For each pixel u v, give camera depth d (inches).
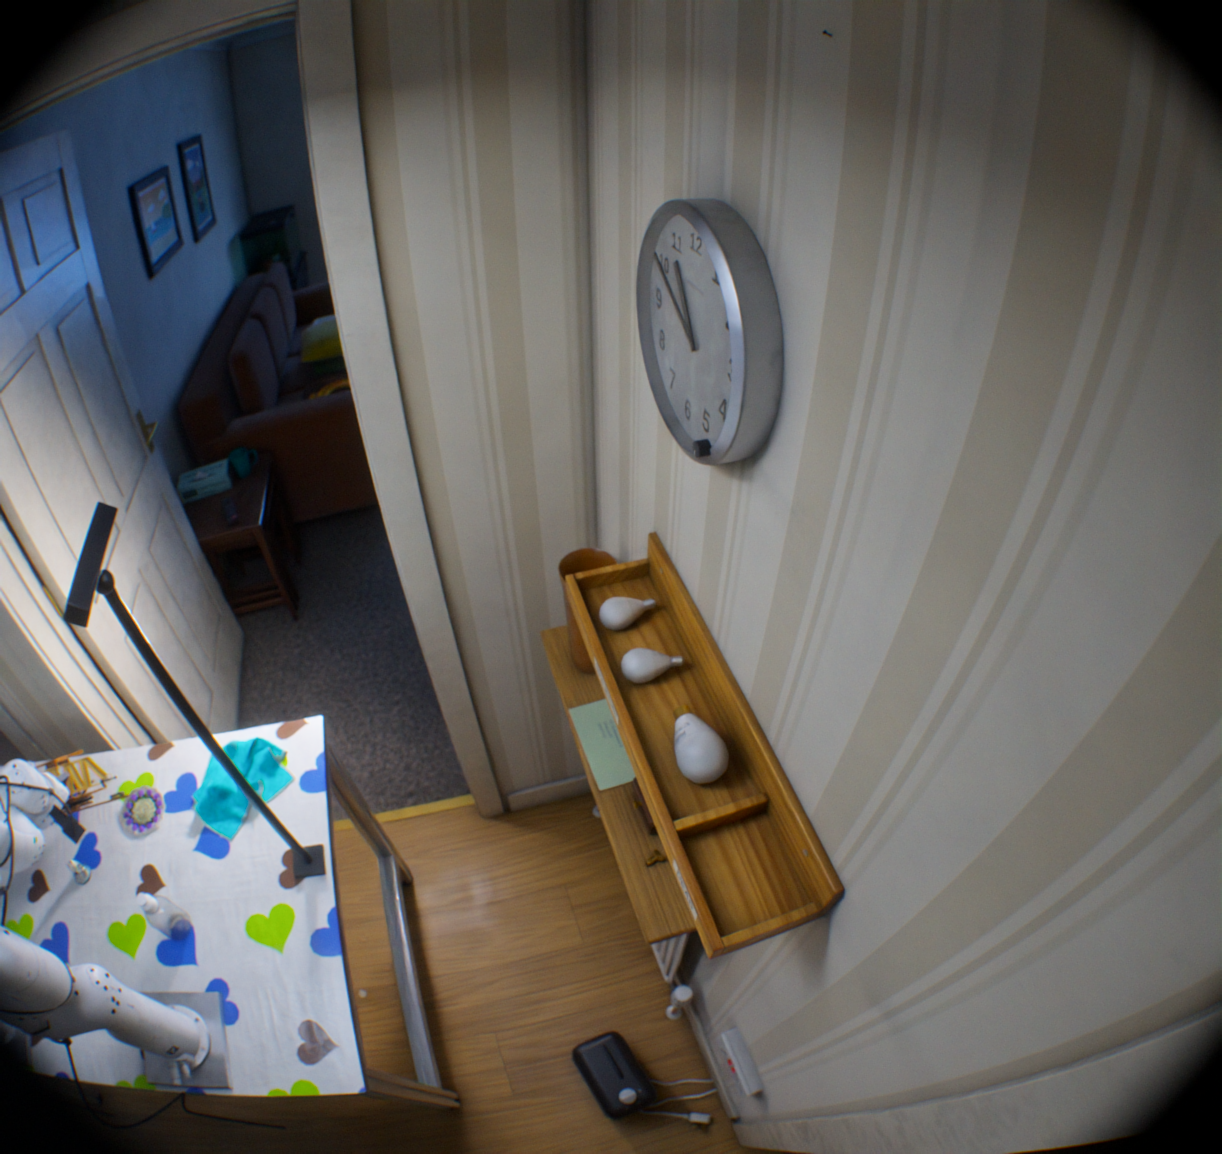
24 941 19.07
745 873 27.37
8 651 41.53
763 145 17.98
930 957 18.07
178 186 94.20
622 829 42.07
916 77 11.06
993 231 10.98
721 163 20.82
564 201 36.10
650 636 37.24
